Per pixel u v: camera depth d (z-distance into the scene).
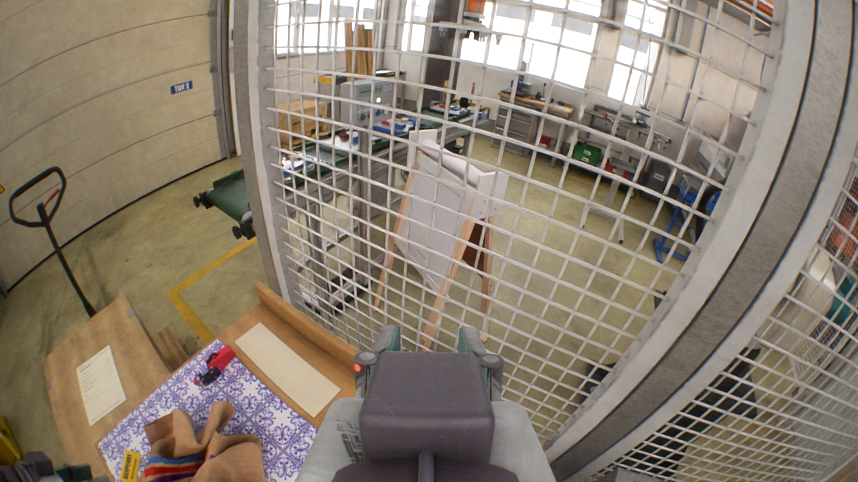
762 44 2.466
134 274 1.780
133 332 0.822
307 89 4.553
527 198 3.616
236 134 3.541
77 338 0.675
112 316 0.833
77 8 0.934
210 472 0.268
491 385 0.138
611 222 3.463
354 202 2.918
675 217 2.786
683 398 0.377
